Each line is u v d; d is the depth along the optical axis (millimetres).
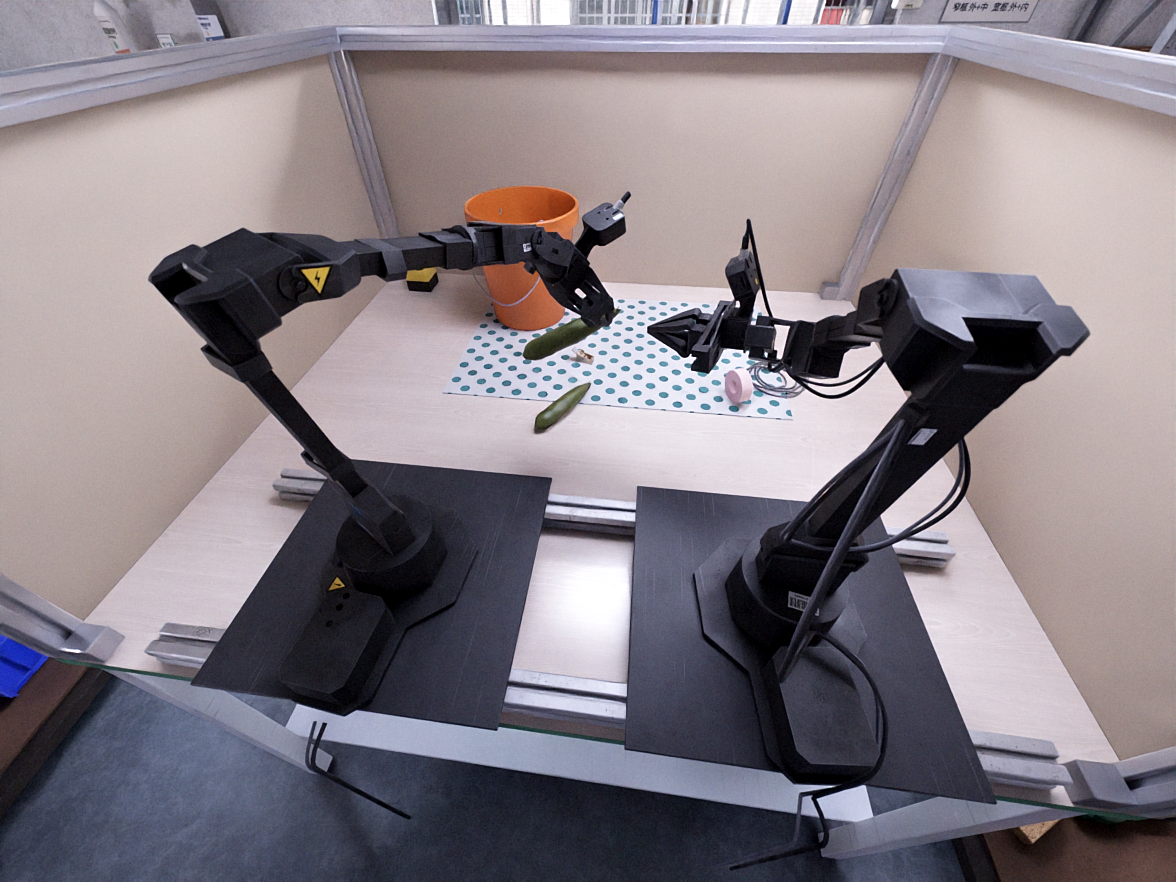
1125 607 545
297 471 809
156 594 692
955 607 669
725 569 652
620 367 1081
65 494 629
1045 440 667
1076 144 659
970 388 295
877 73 988
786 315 1248
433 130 1169
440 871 1092
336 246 392
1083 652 588
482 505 746
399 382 1052
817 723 477
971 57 833
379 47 1033
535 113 1116
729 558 665
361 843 1128
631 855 1110
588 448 900
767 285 1337
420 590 632
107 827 1153
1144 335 550
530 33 984
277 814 1169
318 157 1058
